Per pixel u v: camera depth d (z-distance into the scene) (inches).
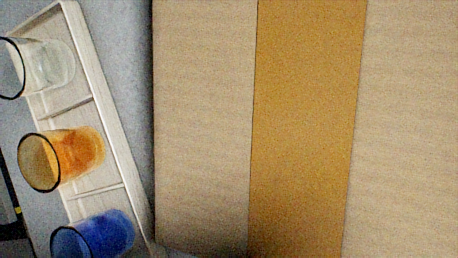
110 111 15.03
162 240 10.64
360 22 7.34
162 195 10.34
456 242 7.37
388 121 7.50
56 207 18.12
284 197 8.73
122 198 15.91
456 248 7.39
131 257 16.33
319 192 8.34
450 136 7.08
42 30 16.11
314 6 7.66
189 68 9.22
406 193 7.61
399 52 7.18
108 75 15.21
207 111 9.22
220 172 9.39
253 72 8.52
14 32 16.05
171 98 9.61
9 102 18.18
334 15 7.52
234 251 9.63
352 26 7.42
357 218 8.14
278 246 9.03
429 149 7.27
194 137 9.53
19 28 15.80
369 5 7.26
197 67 9.12
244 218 9.32
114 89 15.21
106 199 16.33
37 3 16.17
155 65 9.65
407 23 7.04
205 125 9.32
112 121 14.99
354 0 7.32
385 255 8.03
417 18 6.95
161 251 15.35
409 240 7.75
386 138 7.58
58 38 15.79
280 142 8.52
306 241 8.69
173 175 10.04
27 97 16.36
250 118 8.76
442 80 6.96
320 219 8.45
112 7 14.50
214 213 9.69
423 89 7.13
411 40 7.06
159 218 10.54
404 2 6.99
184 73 9.31
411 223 7.67
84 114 15.96
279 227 8.93
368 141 7.74
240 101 8.79
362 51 7.46
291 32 7.95
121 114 15.30
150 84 14.40
